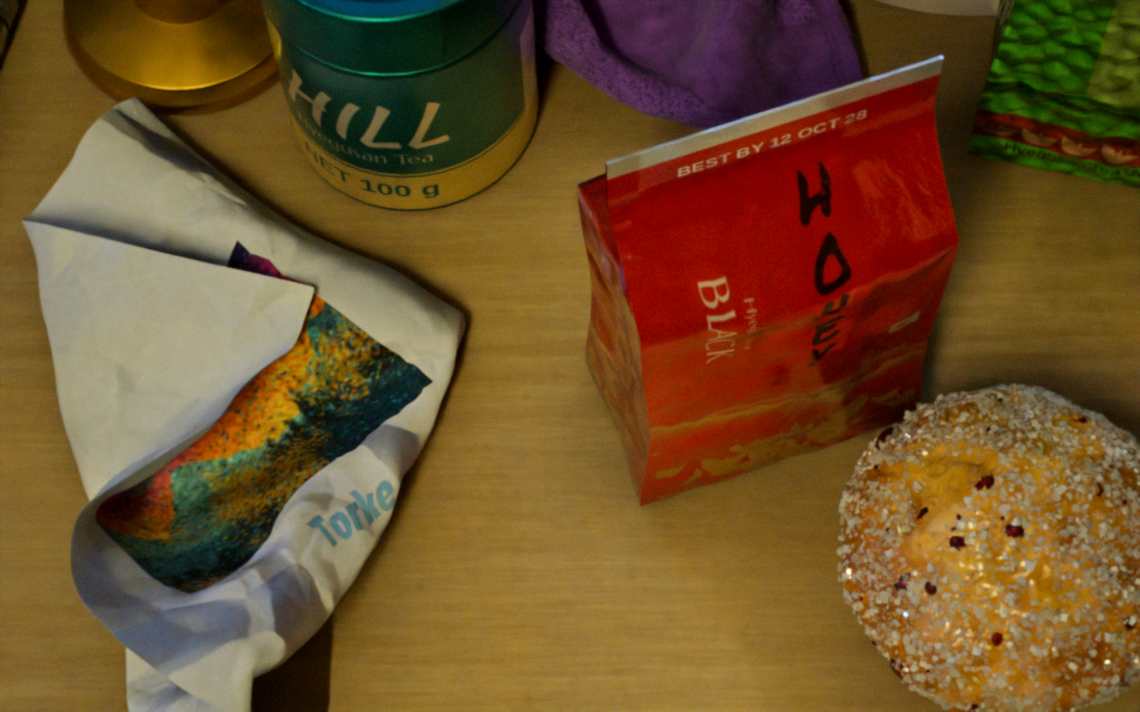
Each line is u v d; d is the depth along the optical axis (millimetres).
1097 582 641
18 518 732
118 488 709
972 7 800
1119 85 719
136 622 658
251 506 711
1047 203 773
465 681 706
